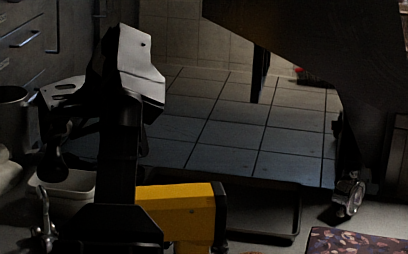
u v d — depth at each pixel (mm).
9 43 2383
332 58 1221
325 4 1184
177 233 877
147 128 3351
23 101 1269
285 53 1236
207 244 901
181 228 875
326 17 1193
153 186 892
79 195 1117
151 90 767
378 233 1156
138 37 805
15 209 1179
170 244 1090
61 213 1148
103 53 846
